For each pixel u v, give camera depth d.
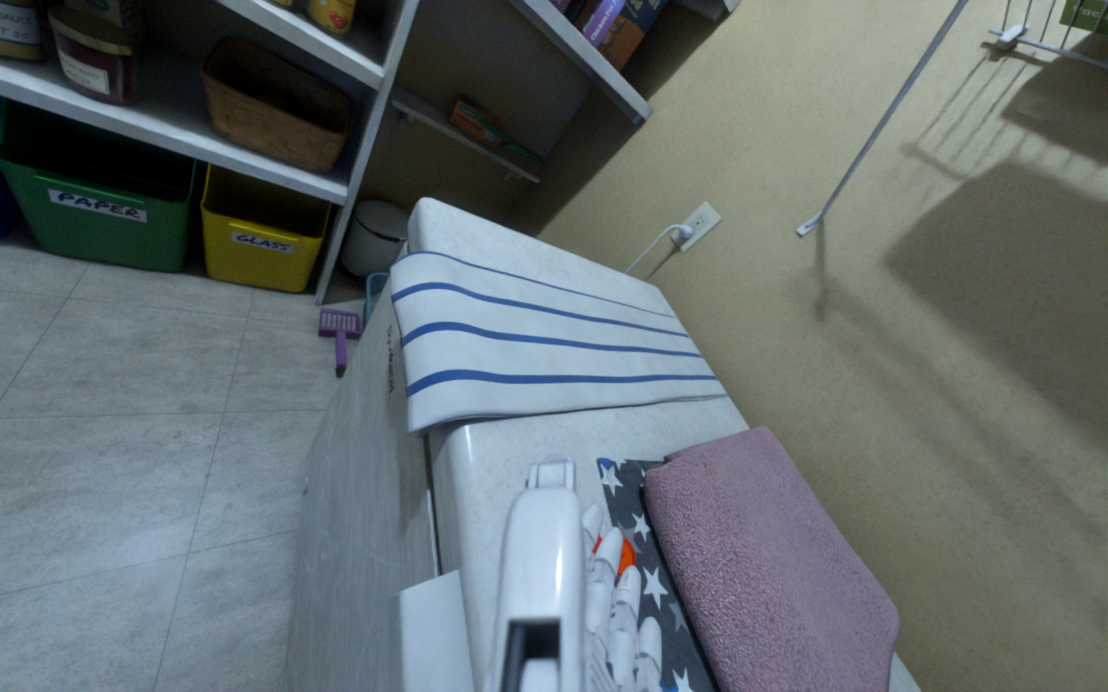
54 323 0.727
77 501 0.608
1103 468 0.377
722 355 0.709
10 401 0.630
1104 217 0.400
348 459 0.482
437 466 0.250
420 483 0.279
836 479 0.544
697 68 0.866
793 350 0.615
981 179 0.476
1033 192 0.441
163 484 0.681
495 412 0.260
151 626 0.576
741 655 0.231
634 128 1.002
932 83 0.530
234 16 0.795
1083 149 0.418
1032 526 0.405
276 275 1.023
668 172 0.885
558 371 0.346
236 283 1.008
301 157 0.803
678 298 0.807
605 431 0.337
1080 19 0.398
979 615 0.423
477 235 0.420
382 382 0.410
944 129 0.512
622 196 0.996
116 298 0.817
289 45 0.862
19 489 0.580
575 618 0.064
